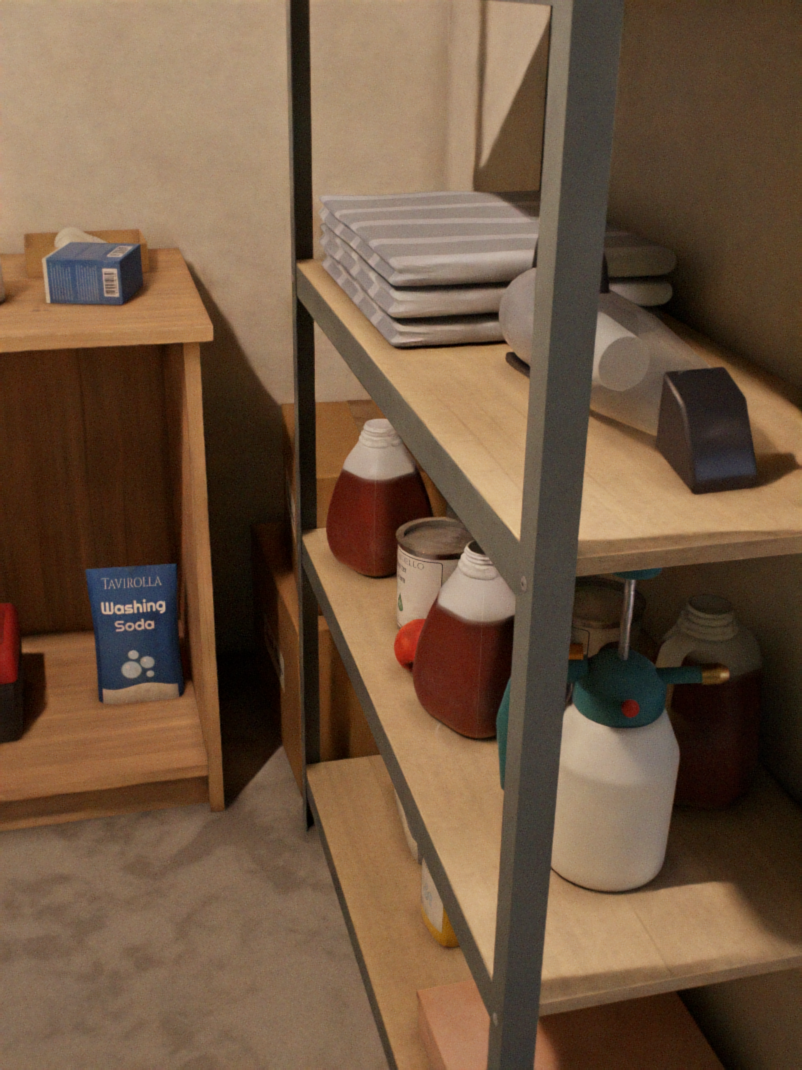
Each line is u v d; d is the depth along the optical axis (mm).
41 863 2030
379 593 1715
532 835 954
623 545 880
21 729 2168
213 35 2142
